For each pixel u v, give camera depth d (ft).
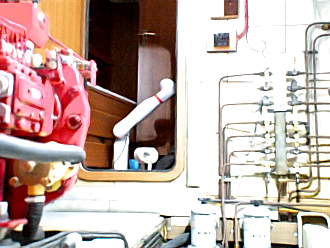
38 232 3.899
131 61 16.010
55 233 5.995
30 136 4.198
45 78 4.012
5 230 3.316
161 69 11.272
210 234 6.896
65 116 4.212
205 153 7.722
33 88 3.678
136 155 9.048
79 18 7.978
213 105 7.816
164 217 7.663
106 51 15.780
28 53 4.477
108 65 14.779
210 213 6.941
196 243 6.899
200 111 7.830
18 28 4.435
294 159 7.479
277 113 7.347
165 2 11.520
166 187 7.729
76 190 7.744
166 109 11.171
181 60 7.939
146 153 8.810
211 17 7.943
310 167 7.395
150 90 11.137
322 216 7.300
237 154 7.653
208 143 7.738
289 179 7.282
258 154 7.559
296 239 7.202
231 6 7.884
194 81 7.773
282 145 7.258
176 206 7.500
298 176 7.117
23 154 2.893
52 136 4.202
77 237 3.714
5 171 4.211
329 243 6.421
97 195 7.688
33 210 3.700
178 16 8.061
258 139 7.592
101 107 9.788
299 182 7.108
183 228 7.433
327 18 7.779
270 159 7.525
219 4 7.917
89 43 14.345
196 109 7.703
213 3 7.936
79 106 4.209
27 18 4.438
